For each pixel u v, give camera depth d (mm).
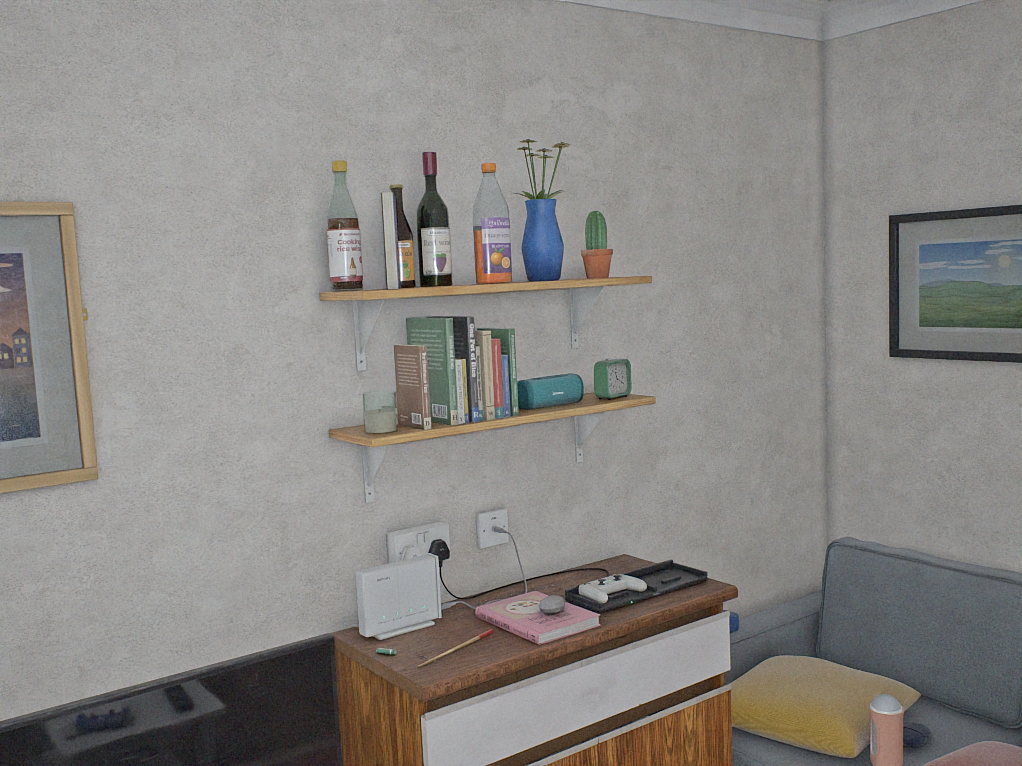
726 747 2472
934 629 2687
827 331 3235
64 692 1933
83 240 1902
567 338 2611
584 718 2190
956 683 2629
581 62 2581
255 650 2158
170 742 1807
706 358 2922
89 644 1955
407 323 2307
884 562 2832
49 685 1916
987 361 2819
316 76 2158
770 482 3125
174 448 2028
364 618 2168
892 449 3089
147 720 1780
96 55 1895
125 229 1946
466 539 2463
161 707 1794
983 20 2729
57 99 1860
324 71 2168
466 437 2444
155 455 2007
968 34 2766
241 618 2135
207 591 2087
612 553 2752
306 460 2200
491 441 2489
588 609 2314
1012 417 2778
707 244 2895
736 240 2966
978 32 2743
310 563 2221
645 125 2725
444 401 2213
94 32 1891
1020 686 2524
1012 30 2670
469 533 2467
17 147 1826
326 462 2228
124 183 1940
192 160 2013
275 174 2117
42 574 1897
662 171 2773
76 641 1940
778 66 3026
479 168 2418
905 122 2943
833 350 3224
